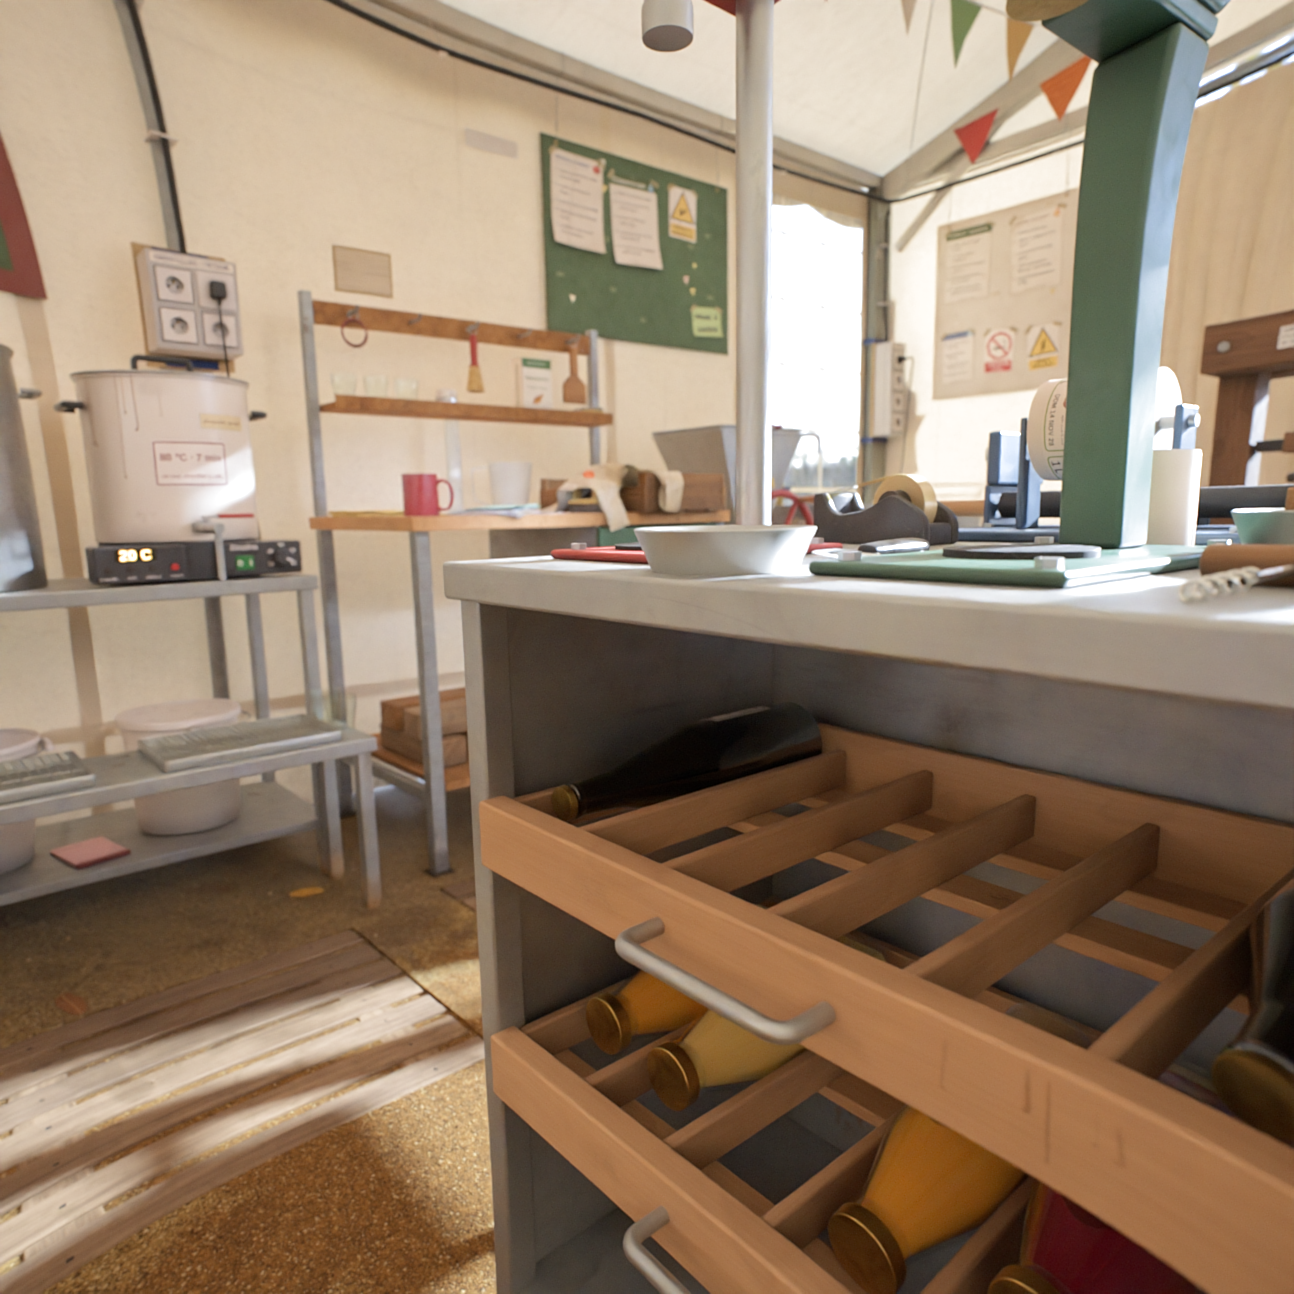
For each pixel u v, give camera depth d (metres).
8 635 2.136
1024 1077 0.406
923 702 0.878
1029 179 3.581
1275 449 2.130
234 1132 1.262
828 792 0.908
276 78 2.381
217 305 2.190
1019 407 3.727
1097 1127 0.383
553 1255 0.898
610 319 3.143
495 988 0.803
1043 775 0.767
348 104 2.503
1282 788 0.658
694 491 2.473
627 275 3.169
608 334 3.145
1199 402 3.182
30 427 2.121
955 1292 0.551
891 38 3.147
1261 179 3.034
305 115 2.434
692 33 0.700
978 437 3.886
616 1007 0.806
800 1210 0.611
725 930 0.547
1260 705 0.316
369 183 2.564
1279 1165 0.347
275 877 2.137
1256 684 0.316
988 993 0.834
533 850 0.708
